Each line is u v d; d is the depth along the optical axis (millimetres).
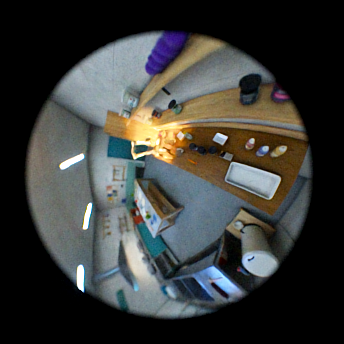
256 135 335
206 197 1447
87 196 2034
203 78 201
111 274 1014
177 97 390
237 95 180
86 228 1473
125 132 1026
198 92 296
